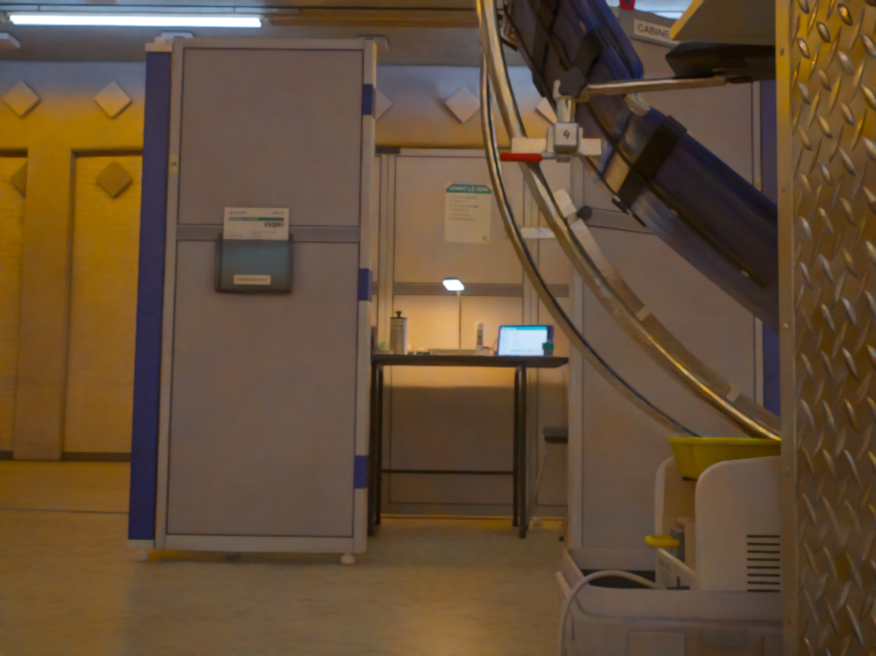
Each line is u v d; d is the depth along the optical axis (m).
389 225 5.146
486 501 5.037
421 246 5.142
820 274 0.791
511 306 5.114
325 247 3.644
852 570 0.731
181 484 3.580
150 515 3.564
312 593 2.948
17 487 7.048
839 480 0.753
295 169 3.667
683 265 3.449
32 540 4.091
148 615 2.585
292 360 3.612
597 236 3.279
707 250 1.850
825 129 0.788
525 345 4.802
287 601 2.813
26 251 11.238
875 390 0.704
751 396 3.563
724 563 0.998
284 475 3.580
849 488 0.738
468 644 2.305
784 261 0.853
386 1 9.660
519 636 2.399
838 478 0.755
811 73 0.814
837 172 0.767
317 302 3.628
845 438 0.745
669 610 0.989
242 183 3.665
